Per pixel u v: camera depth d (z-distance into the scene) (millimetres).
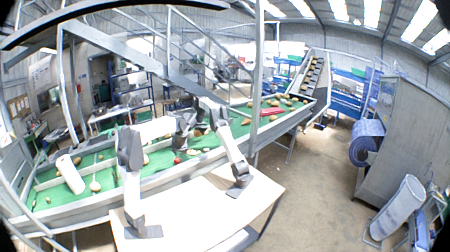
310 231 1028
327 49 9274
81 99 2510
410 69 2951
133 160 366
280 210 1365
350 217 991
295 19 9431
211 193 706
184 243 434
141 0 536
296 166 2038
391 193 672
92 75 4964
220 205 637
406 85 473
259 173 843
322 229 1002
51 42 734
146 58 1908
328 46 9064
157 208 582
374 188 921
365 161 1067
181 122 577
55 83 1694
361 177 1234
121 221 454
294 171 1941
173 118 546
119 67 3072
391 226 348
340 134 2905
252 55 7966
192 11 7328
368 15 3363
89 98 2696
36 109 1276
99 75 5268
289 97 2555
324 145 2516
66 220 311
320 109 2318
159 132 489
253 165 1366
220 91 6388
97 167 699
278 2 7152
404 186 391
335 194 1400
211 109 774
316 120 3679
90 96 2704
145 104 2958
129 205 373
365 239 605
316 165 2006
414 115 431
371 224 664
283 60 4949
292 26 10945
